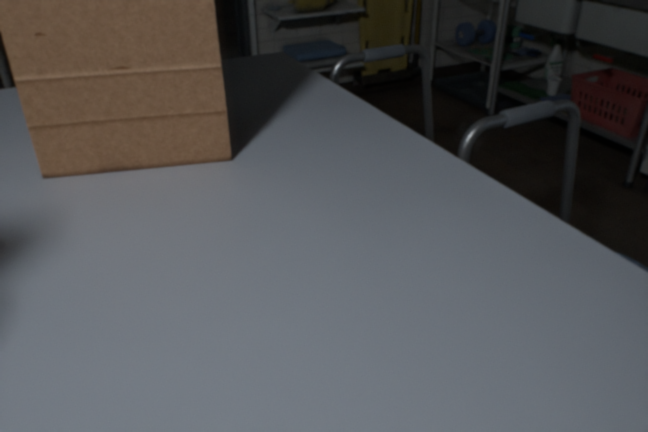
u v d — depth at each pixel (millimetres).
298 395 464
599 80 2937
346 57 1509
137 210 731
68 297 578
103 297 577
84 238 674
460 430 433
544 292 576
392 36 3654
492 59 3347
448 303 563
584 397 459
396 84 3944
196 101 801
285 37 3444
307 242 661
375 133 945
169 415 448
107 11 717
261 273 610
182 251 648
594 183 2692
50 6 701
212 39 761
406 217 708
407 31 3686
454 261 625
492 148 3057
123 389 472
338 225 693
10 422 444
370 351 507
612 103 2676
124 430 436
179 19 739
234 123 991
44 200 757
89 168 818
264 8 3309
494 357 499
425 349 508
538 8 2948
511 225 689
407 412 448
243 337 524
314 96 1111
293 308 559
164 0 724
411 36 3828
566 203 1334
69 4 705
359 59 1527
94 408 455
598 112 2766
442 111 3554
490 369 486
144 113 794
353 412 449
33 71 735
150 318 549
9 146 915
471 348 508
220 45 5063
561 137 3175
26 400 463
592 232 2319
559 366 488
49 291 587
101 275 610
